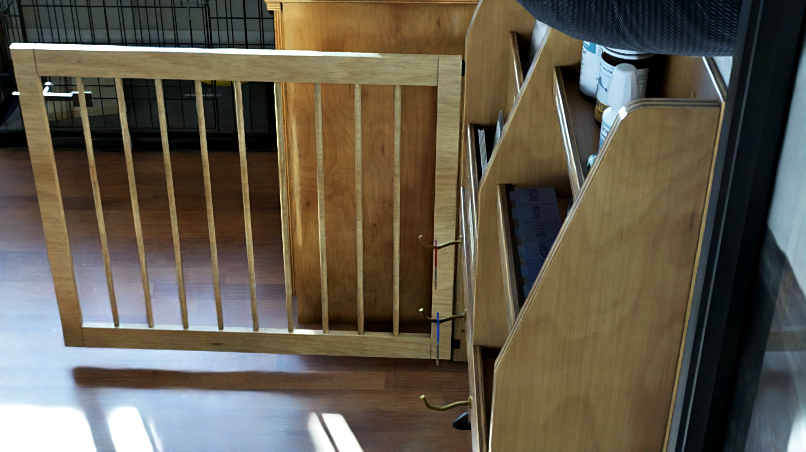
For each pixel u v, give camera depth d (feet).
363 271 9.396
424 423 8.754
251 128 11.690
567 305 2.435
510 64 3.797
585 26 1.766
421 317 9.638
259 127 11.906
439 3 8.136
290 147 8.797
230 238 10.640
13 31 12.850
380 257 9.323
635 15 1.699
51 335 9.536
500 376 2.538
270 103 12.364
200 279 10.148
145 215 10.926
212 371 9.201
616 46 1.831
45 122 8.176
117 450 8.510
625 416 2.596
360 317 8.980
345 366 9.259
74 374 9.161
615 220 2.323
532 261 2.896
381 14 8.225
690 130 2.215
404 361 9.311
